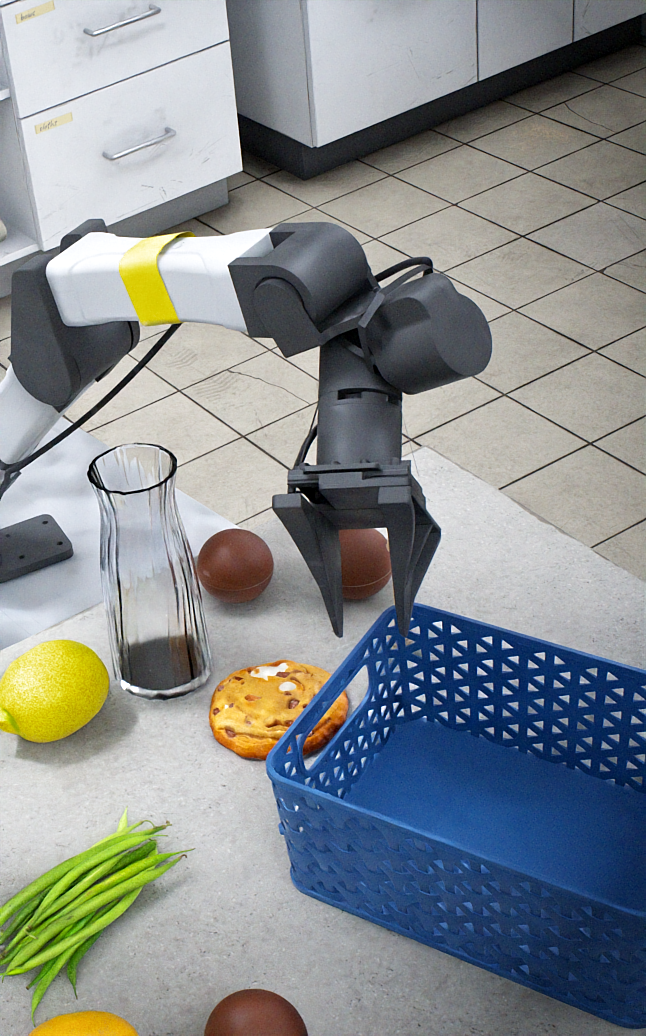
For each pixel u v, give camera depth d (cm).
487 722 126.3
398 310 112.8
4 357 342.7
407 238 353.7
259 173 389.4
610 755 120.7
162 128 354.1
